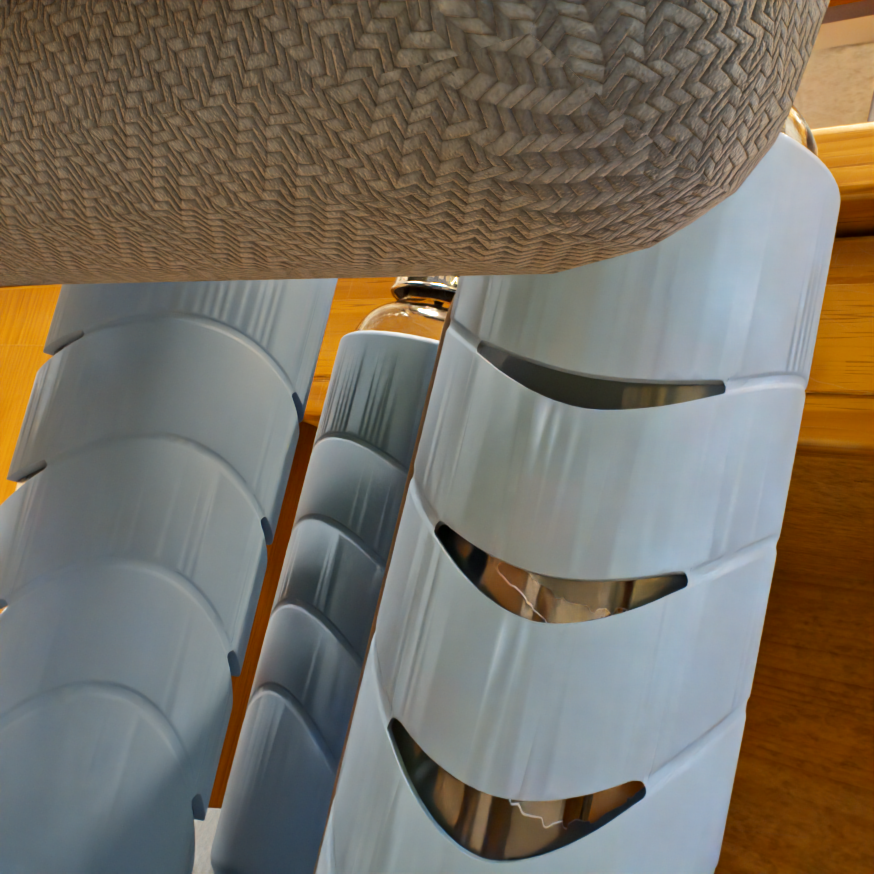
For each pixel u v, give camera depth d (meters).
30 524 0.298
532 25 0.080
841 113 1.264
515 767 0.199
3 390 0.853
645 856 0.200
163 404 0.299
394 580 0.227
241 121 0.096
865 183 0.425
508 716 0.201
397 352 0.439
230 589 0.309
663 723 0.203
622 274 0.213
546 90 0.083
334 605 0.424
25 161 0.117
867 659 1.056
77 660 0.288
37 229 0.127
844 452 0.430
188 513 0.300
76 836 0.284
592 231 0.094
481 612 0.207
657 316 0.211
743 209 0.217
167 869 0.300
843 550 0.741
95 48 0.103
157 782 0.295
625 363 0.210
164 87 0.099
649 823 0.201
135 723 0.291
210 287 0.305
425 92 0.085
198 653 0.302
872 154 0.426
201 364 0.303
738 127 0.092
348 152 0.092
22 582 0.295
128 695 0.291
